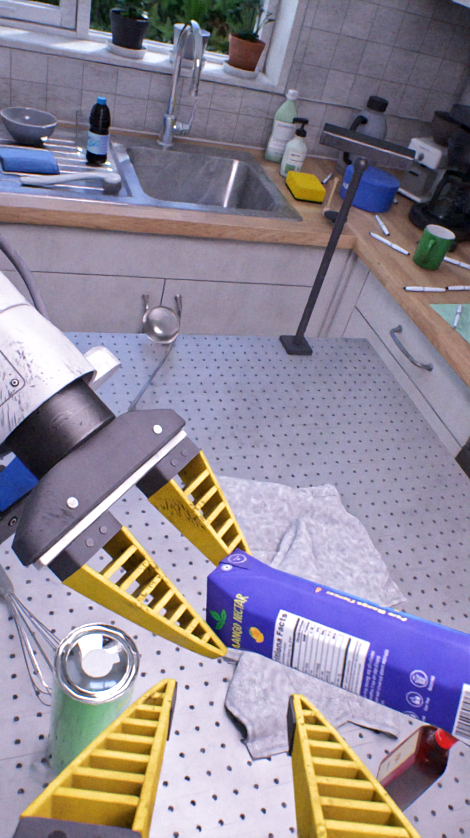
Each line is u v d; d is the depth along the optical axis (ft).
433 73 6.798
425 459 3.920
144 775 0.626
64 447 1.058
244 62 6.246
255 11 6.001
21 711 2.273
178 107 6.305
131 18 5.977
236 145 6.742
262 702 2.449
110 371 1.322
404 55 6.572
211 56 6.538
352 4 6.078
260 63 6.691
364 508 3.471
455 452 4.675
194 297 5.708
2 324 1.046
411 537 3.386
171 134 6.123
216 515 1.206
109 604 1.065
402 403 4.325
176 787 2.202
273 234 5.336
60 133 5.860
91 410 1.094
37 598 2.623
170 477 1.173
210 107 6.394
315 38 6.207
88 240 5.031
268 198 5.932
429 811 2.333
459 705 0.911
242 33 6.167
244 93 6.391
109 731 0.697
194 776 2.243
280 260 5.692
